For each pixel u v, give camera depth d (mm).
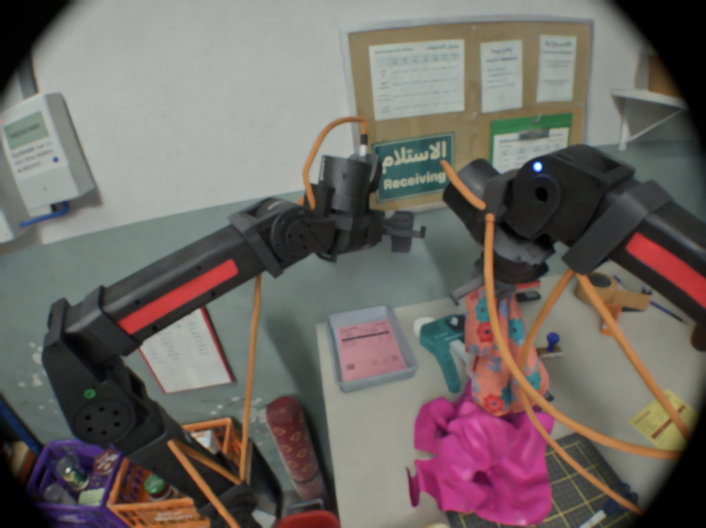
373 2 626
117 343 276
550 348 727
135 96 644
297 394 1109
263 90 679
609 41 704
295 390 1099
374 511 516
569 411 610
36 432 1051
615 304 808
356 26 627
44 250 761
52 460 1029
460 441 514
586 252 237
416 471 533
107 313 266
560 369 703
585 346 745
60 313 268
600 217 224
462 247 927
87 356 265
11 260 756
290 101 697
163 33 598
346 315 938
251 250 328
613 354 708
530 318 862
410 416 666
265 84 674
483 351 525
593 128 811
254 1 598
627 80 756
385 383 743
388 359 803
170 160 717
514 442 526
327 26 638
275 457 1259
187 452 342
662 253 198
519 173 270
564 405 624
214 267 311
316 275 905
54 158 607
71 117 638
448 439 519
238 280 330
